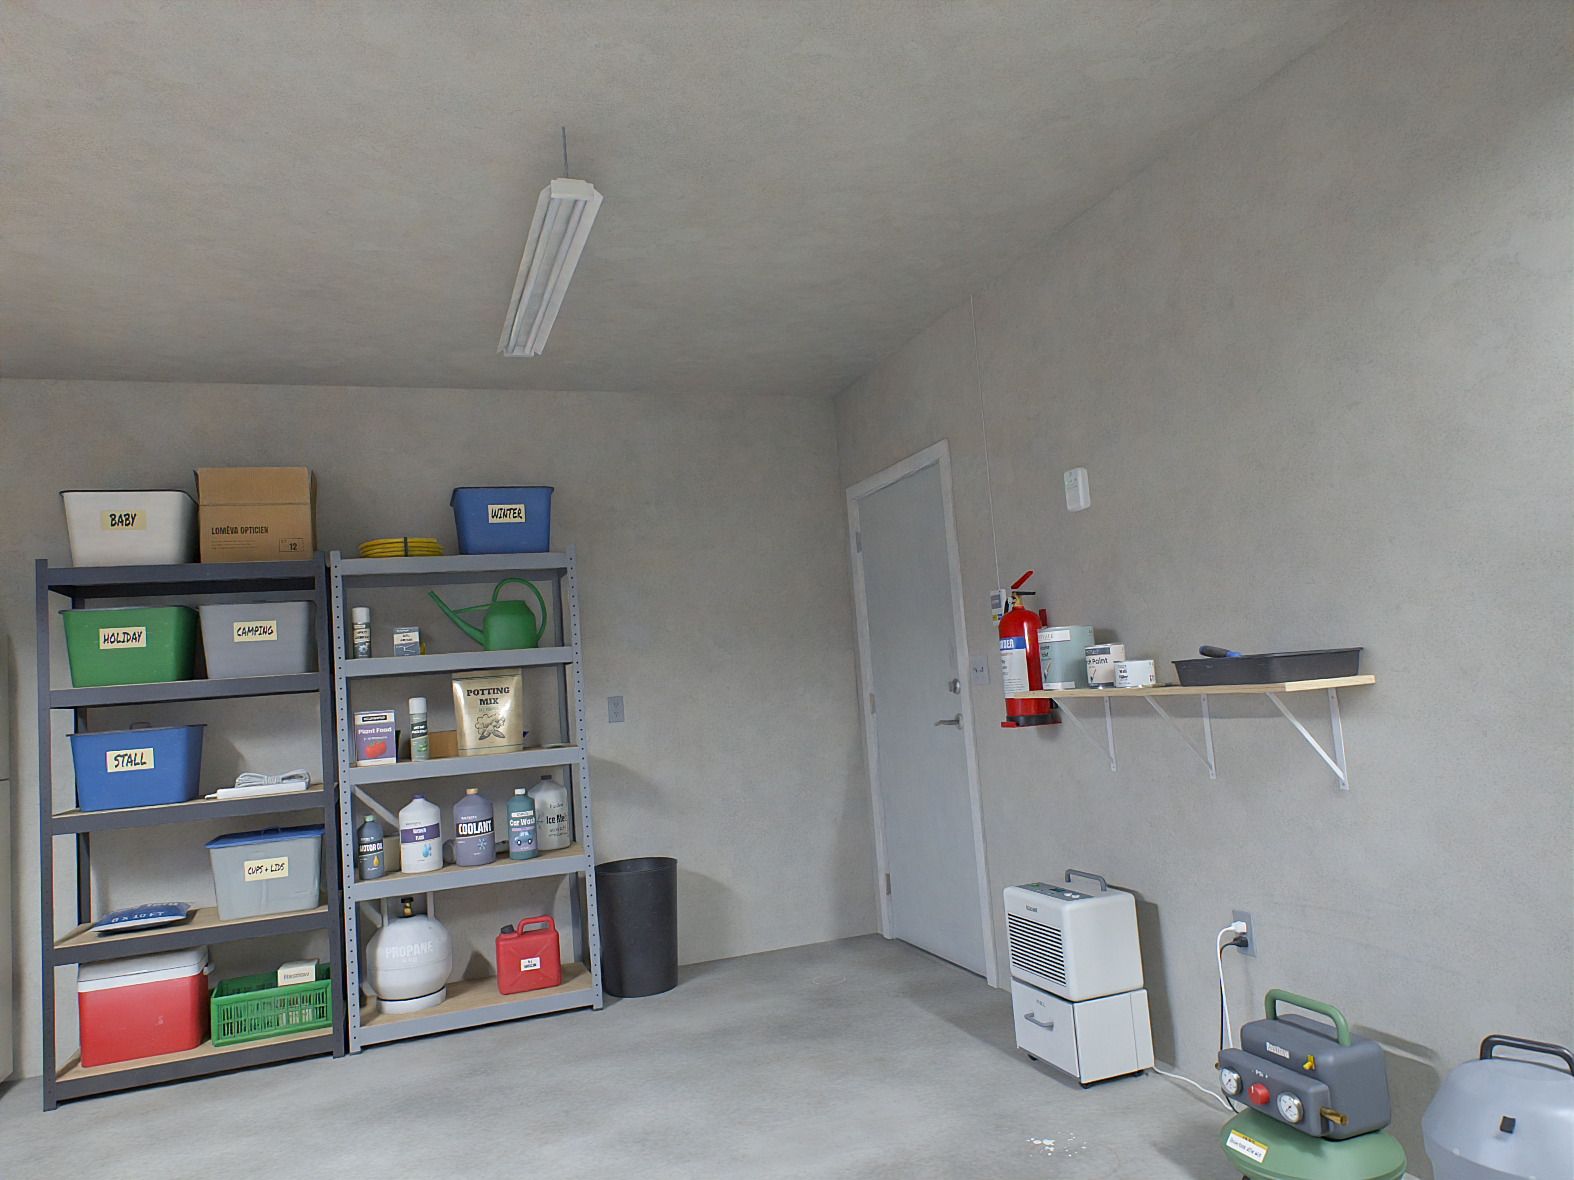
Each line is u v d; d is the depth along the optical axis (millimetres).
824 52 2388
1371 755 2450
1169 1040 3145
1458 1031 2281
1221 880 2915
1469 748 2227
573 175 2856
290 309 3632
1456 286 2210
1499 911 2183
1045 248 3551
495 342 4115
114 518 3802
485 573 4614
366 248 3205
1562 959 2070
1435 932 2320
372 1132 3111
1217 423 2854
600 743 4709
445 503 4597
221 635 3877
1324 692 2565
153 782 3779
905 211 3237
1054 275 3510
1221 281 2820
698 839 4810
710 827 4834
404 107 2477
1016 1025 3295
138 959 3730
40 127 2451
